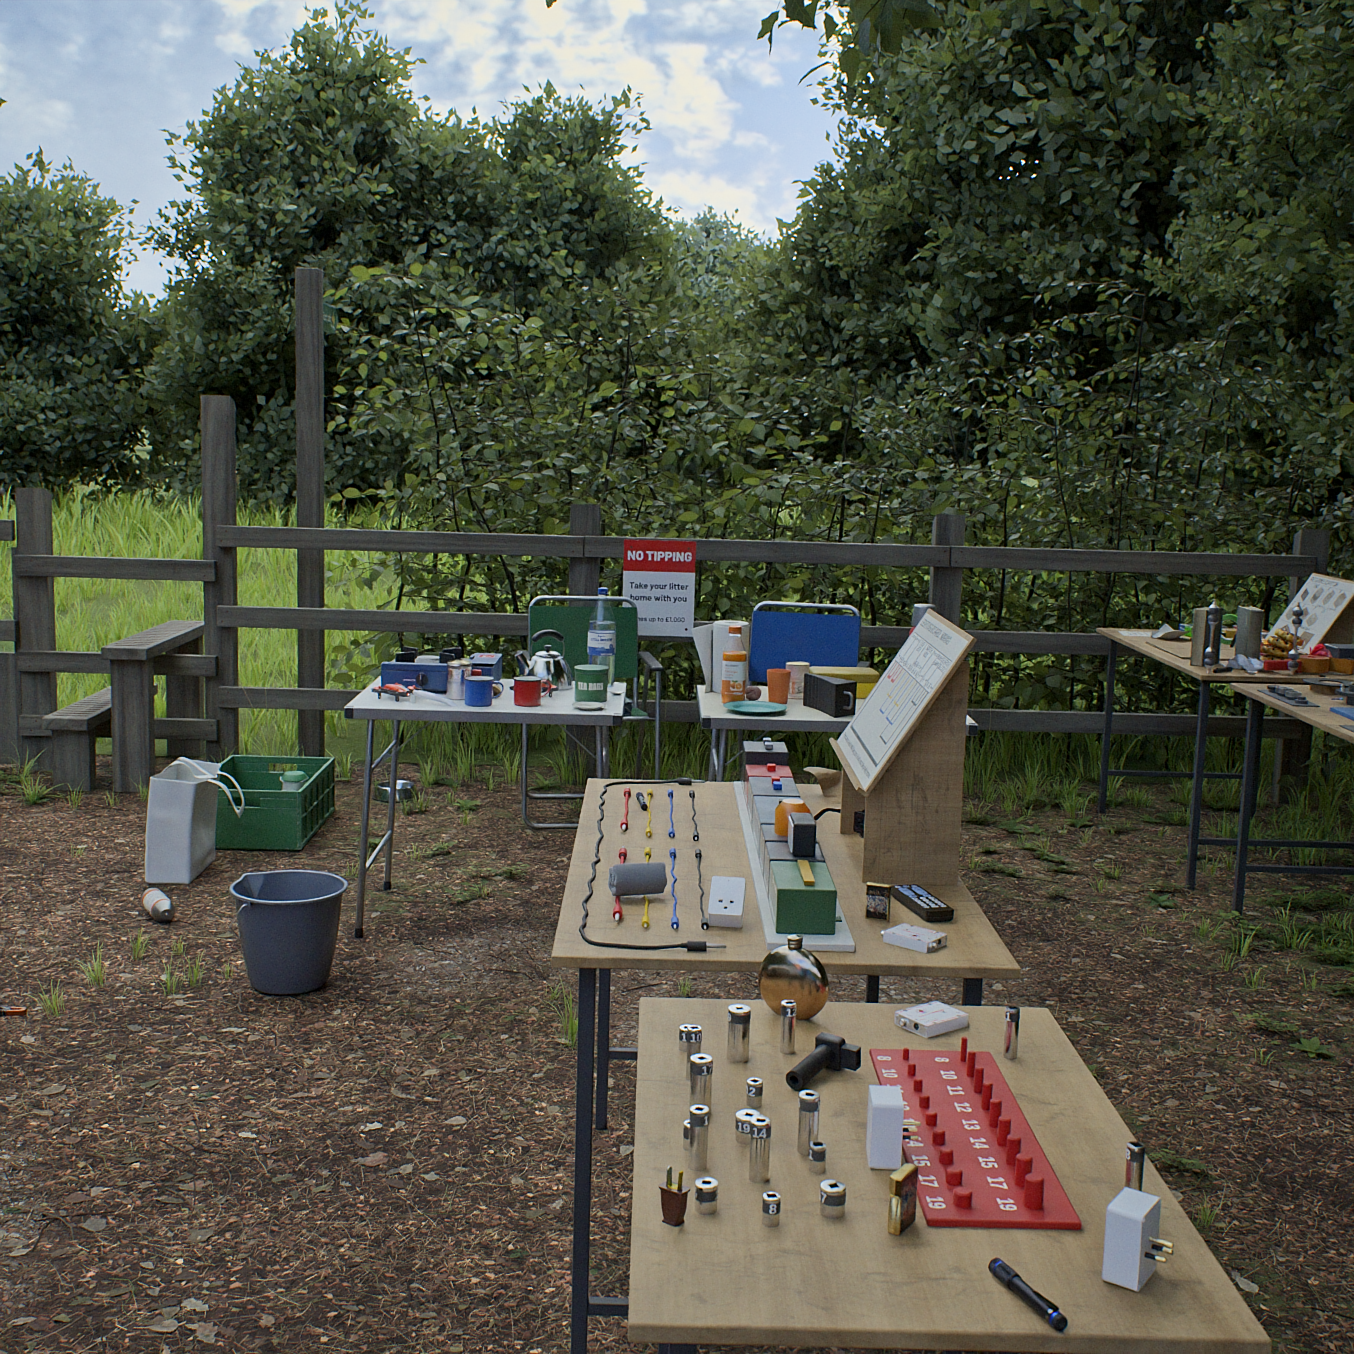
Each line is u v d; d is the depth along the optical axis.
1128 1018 4.302
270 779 6.265
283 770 6.790
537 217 21.647
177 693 7.205
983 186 19.819
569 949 2.355
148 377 21.586
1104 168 18.482
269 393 22.426
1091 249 18.158
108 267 22.549
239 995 4.272
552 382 8.565
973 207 21.031
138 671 6.463
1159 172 19.872
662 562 6.737
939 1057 1.966
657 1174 1.653
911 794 2.728
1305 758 6.927
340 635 10.587
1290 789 6.947
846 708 4.707
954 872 2.749
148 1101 3.602
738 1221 1.560
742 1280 1.452
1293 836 6.247
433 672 4.891
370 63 21.628
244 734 7.609
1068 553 6.751
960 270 19.537
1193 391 17.164
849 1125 1.783
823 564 7.251
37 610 6.787
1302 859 5.828
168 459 24.534
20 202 22.708
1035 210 19.082
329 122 21.024
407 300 21.702
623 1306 2.491
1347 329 13.758
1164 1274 1.487
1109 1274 1.464
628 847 2.939
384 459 20.941
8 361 22.478
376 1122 3.520
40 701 6.844
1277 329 15.342
